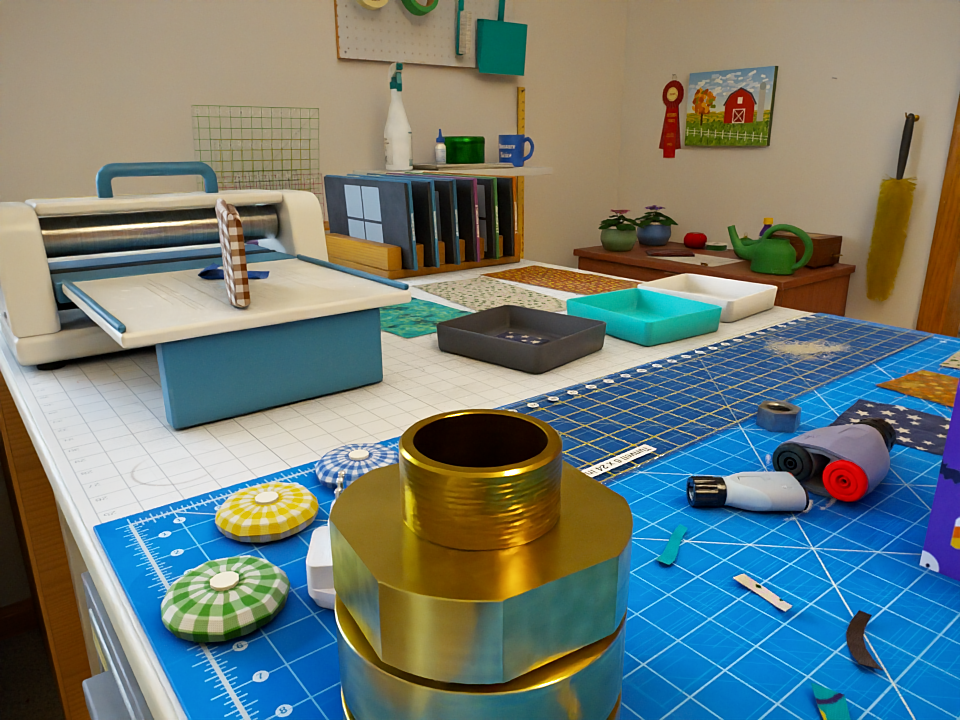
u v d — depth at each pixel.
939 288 1.883
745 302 0.936
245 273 0.593
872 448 0.468
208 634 0.326
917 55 1.830
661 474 0.501
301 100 1.856
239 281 0.593
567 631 0.235
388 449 0.509
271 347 0.616
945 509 0.378
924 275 1.915
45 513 1.258
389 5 1.925
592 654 0.244
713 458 0.526
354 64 1.923
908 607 0.357
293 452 0.546
